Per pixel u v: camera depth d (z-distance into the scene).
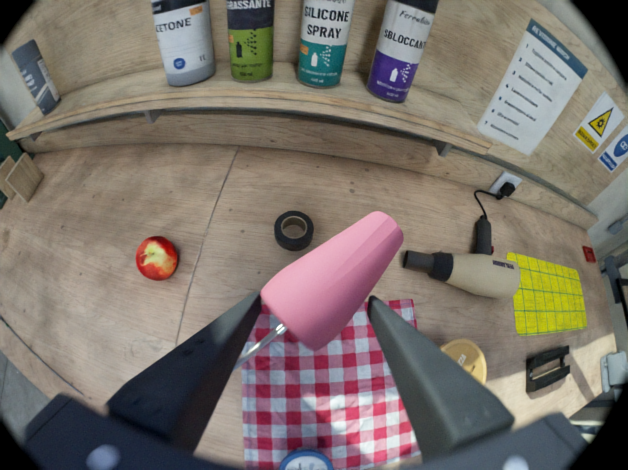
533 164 0.427
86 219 0.416
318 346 0.127
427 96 0.348
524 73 0.253
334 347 0.344
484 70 0.290
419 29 0.206
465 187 0.550
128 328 0.322
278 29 0.307
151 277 0.334
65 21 0.188
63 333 0.285
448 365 0.066
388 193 0.508
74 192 0.452
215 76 0.324
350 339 0.352
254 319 0.131
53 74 0.290
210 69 0.308
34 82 0.221
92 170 0.493
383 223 0.147
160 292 0.363
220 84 0.308
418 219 0.480
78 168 0.496
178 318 0.345
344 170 0.531
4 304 0.261
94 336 0.301
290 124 0.487
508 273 0.335
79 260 0.367
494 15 0.189
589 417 0.444
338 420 0.286
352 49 0.327
